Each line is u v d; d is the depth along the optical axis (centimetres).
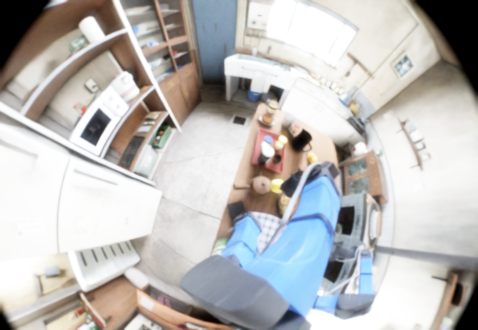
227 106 146.8
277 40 42.9
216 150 128.6
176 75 68.5
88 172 23.2
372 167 60.9
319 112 101.0
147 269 92.8
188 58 65.2
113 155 67.3
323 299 14.8
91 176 23.9
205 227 110.5
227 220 45.7
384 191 44.6
